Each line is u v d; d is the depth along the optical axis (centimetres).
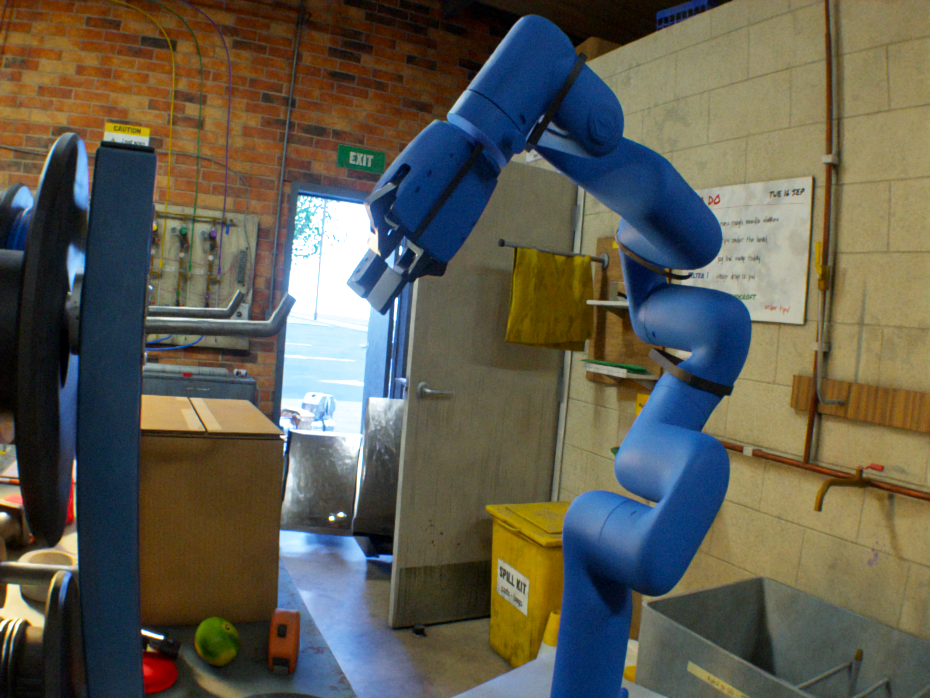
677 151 264.8
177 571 92.4
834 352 194.9
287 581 116.5
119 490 39.1
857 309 187.8
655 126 277.5
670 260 85.4
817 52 201.6
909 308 171.1
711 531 236.4
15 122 356.5
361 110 461.0
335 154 455.1
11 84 352.5
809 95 205.3
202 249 415.0
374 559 381.2
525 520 272.6
